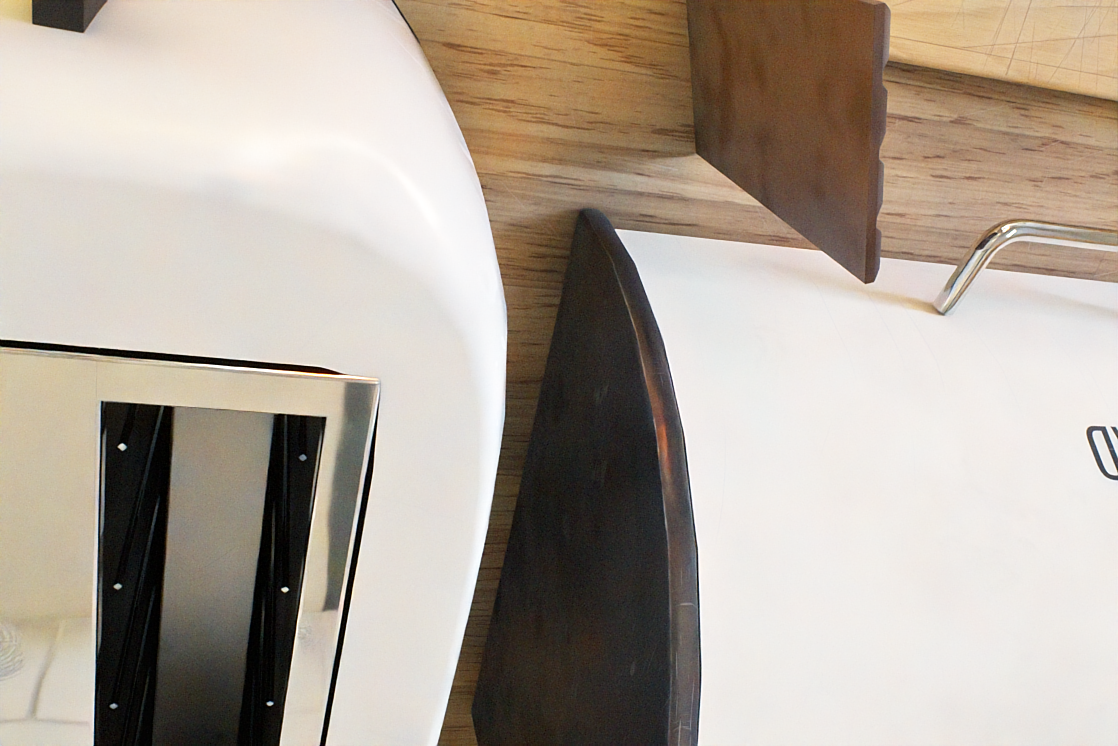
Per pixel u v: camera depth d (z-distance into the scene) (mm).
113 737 199
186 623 248
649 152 342
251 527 238
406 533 161
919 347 324
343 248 135
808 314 322
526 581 380
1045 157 380
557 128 330
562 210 345
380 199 137
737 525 267
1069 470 310
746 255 347
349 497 154
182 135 129
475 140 325
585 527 317
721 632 258
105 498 150
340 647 362
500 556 418
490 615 434
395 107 159
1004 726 282
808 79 246
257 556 243
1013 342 341
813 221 264
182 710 262
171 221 127
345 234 134
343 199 134
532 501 379
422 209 142
